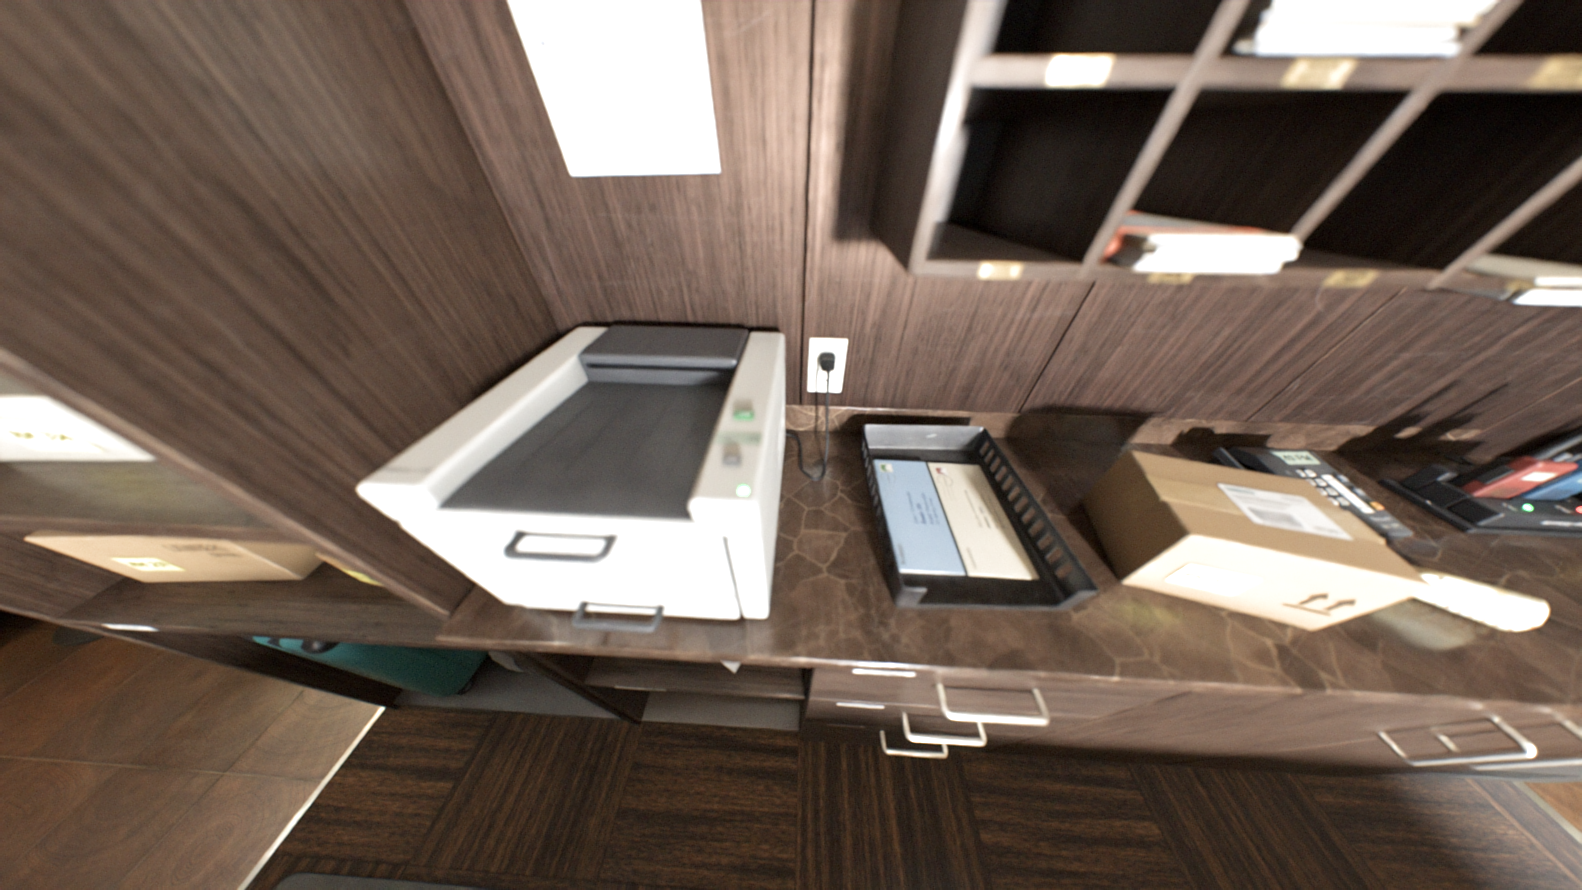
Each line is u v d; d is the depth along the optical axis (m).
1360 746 0.617
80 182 0.213
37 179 0.201
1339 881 0.829
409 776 0.953
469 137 0.444
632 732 1.031
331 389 0.330
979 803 0.924
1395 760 0.690
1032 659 0.413
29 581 0.547
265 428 0.290
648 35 0.376
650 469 0.347
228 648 0.743
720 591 0.378
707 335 0.539
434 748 0.999
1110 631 0.439
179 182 0.246
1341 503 0.568
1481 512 0.554
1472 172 0.258
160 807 0.904
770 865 0.839
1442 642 0.433
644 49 0.383
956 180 0.441
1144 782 0.958
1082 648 0.423
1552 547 0.543
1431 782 0.963
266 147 0.285
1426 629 0.445
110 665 1.152
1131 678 0.399
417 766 0.969
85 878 0.815
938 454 0.695
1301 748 0.657
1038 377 0.642
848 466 0.671
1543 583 0.495
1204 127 0.316
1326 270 0.272
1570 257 0.286
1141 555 0.462
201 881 0.813
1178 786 0.952
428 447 0.332
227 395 0.270
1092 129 0.273
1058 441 0.737
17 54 0.195
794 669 0.708
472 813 0.901
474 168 0.461
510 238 0.521
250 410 0.282
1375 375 0.601
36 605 0.553
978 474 0.648
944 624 0.444
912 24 0.305
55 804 0.906
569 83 0.405
